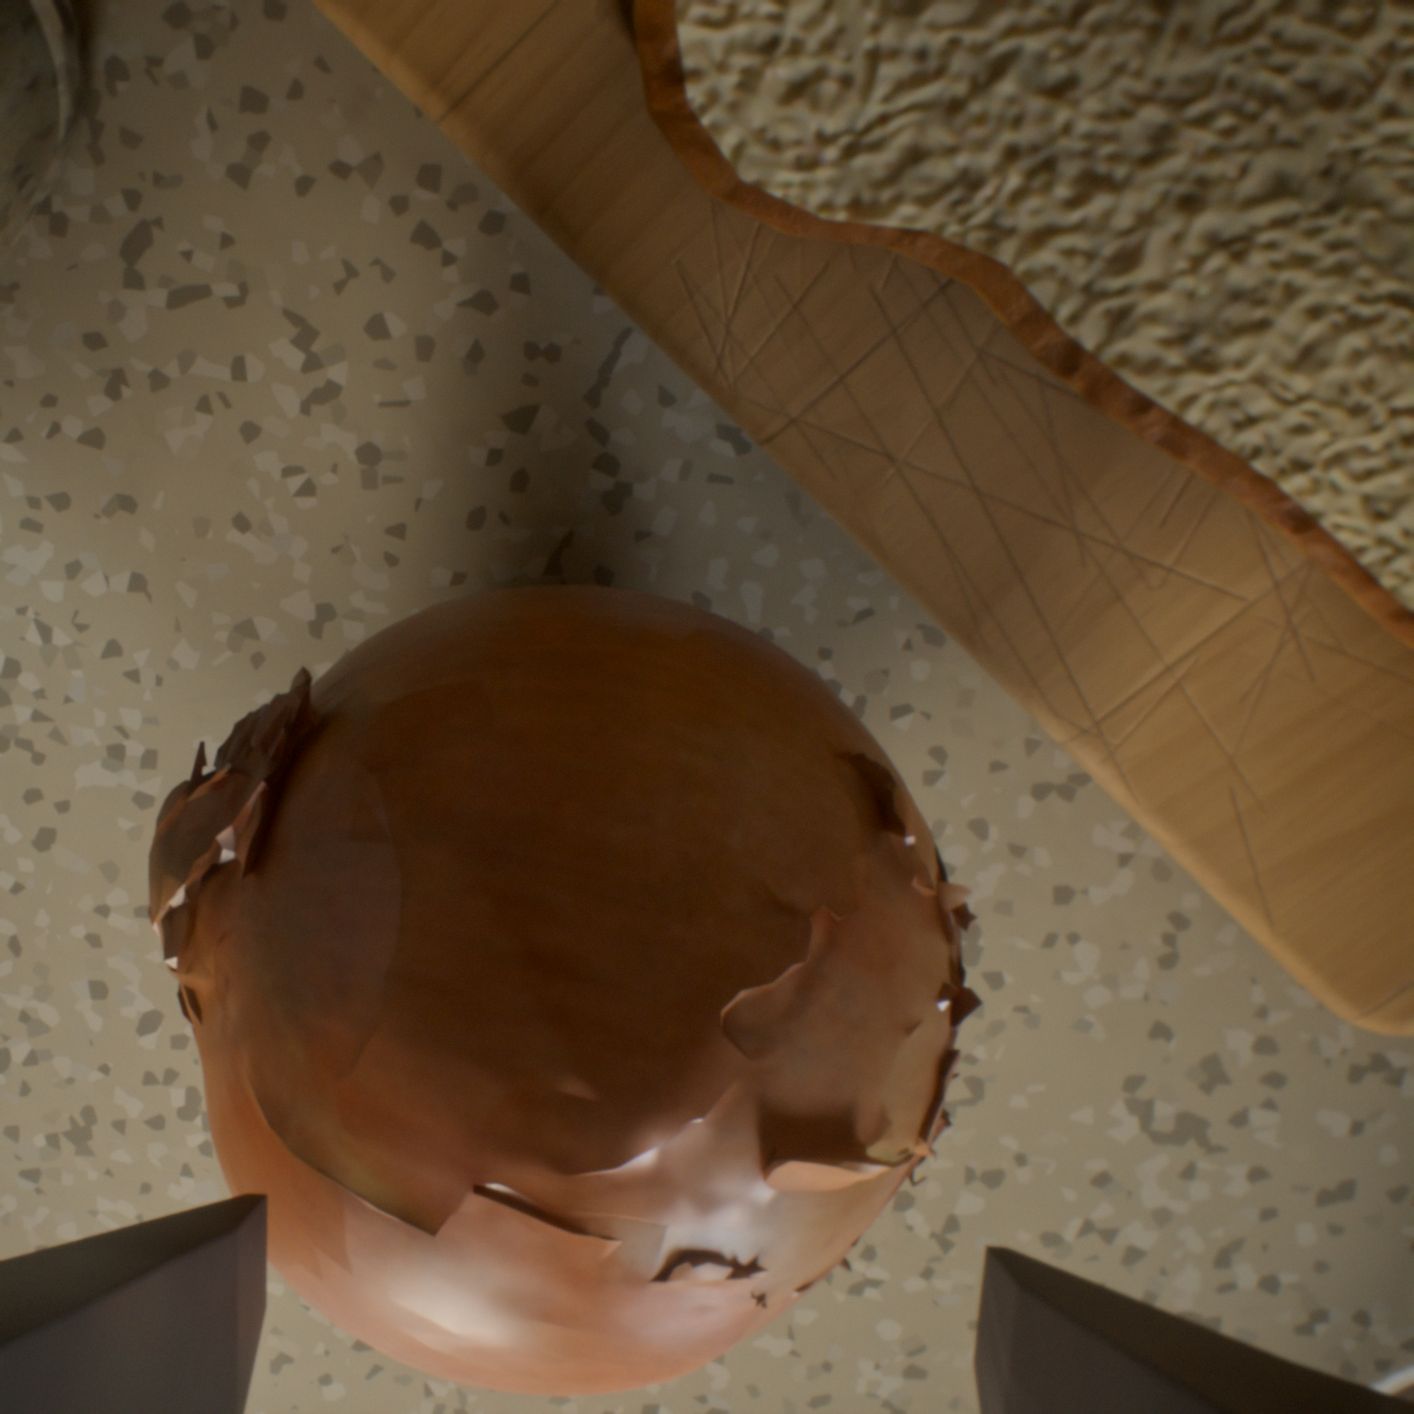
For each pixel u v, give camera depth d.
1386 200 0.211
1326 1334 0.295
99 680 0.282
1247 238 0.214
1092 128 0.212
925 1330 0.303
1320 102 0.209
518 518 0.266
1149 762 0.250
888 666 0.267
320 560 0.271
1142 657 0.246
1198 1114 0.285
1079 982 0.280
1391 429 0.220
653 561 0.266
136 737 0.284
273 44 0.248
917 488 0.242
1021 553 0.243
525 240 0.253
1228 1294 0.294
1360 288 0.215
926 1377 0.306
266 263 0.258
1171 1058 0.282
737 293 0.236
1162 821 0.253
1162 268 0.217
